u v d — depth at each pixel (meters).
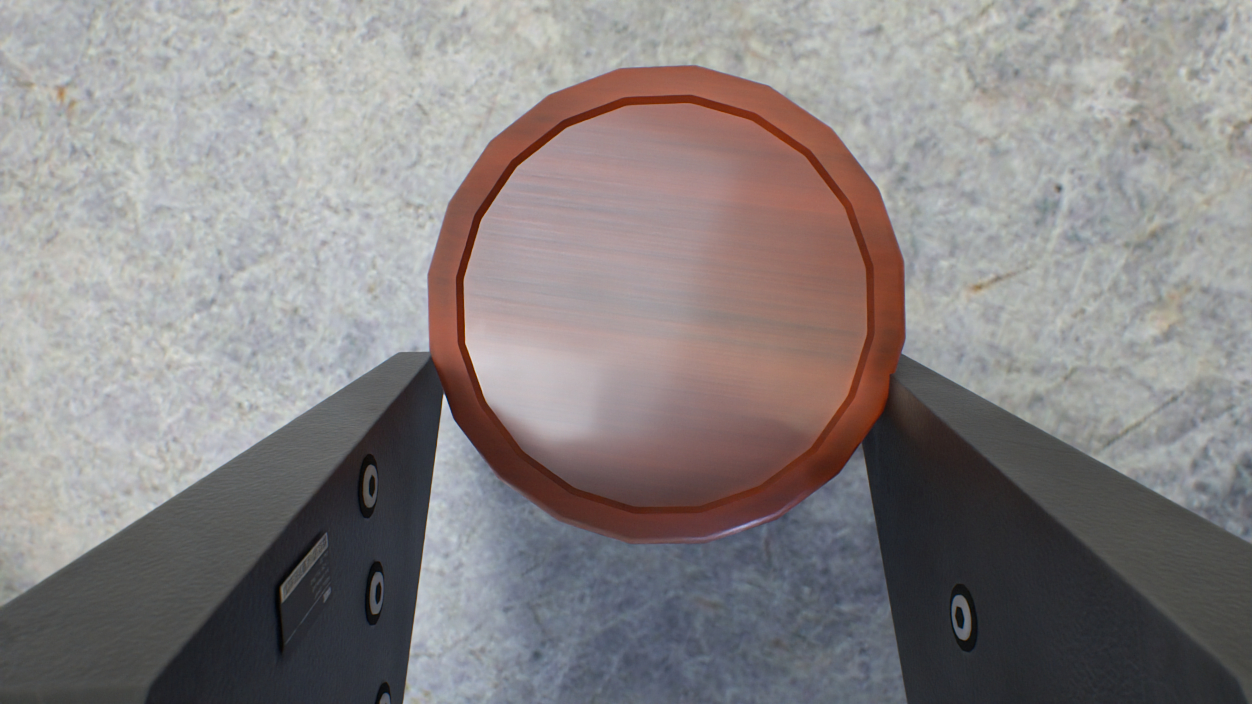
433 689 0.175
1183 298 0.166
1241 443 0.165
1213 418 0.165
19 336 0.179
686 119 0.141
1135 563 0.077
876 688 0.170
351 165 0.174
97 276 0.178
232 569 0.075
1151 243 0.166
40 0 0.178
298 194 0.175
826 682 0.170
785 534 0.170
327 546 0.094
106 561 0.077
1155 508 0.089
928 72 0.168
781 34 0.169
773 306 0.140
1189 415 0.166
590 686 0.173
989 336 0.168
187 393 0.177
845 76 0.169
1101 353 0.166
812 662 0.170
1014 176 0.167
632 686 0.172
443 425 0.174
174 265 0.177
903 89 0.168
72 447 0.178
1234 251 0.165
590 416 0.142
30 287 0.179
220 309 0.176
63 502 0.179
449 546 0.174
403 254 0.174
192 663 0.065
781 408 0.141
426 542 0.174
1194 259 0.165
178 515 0.086
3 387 0.179
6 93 0.178
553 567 0.173
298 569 0.086
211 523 0.084
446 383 0.143
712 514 0.140
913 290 0.168
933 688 0.119
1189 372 0.166
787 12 0.169
